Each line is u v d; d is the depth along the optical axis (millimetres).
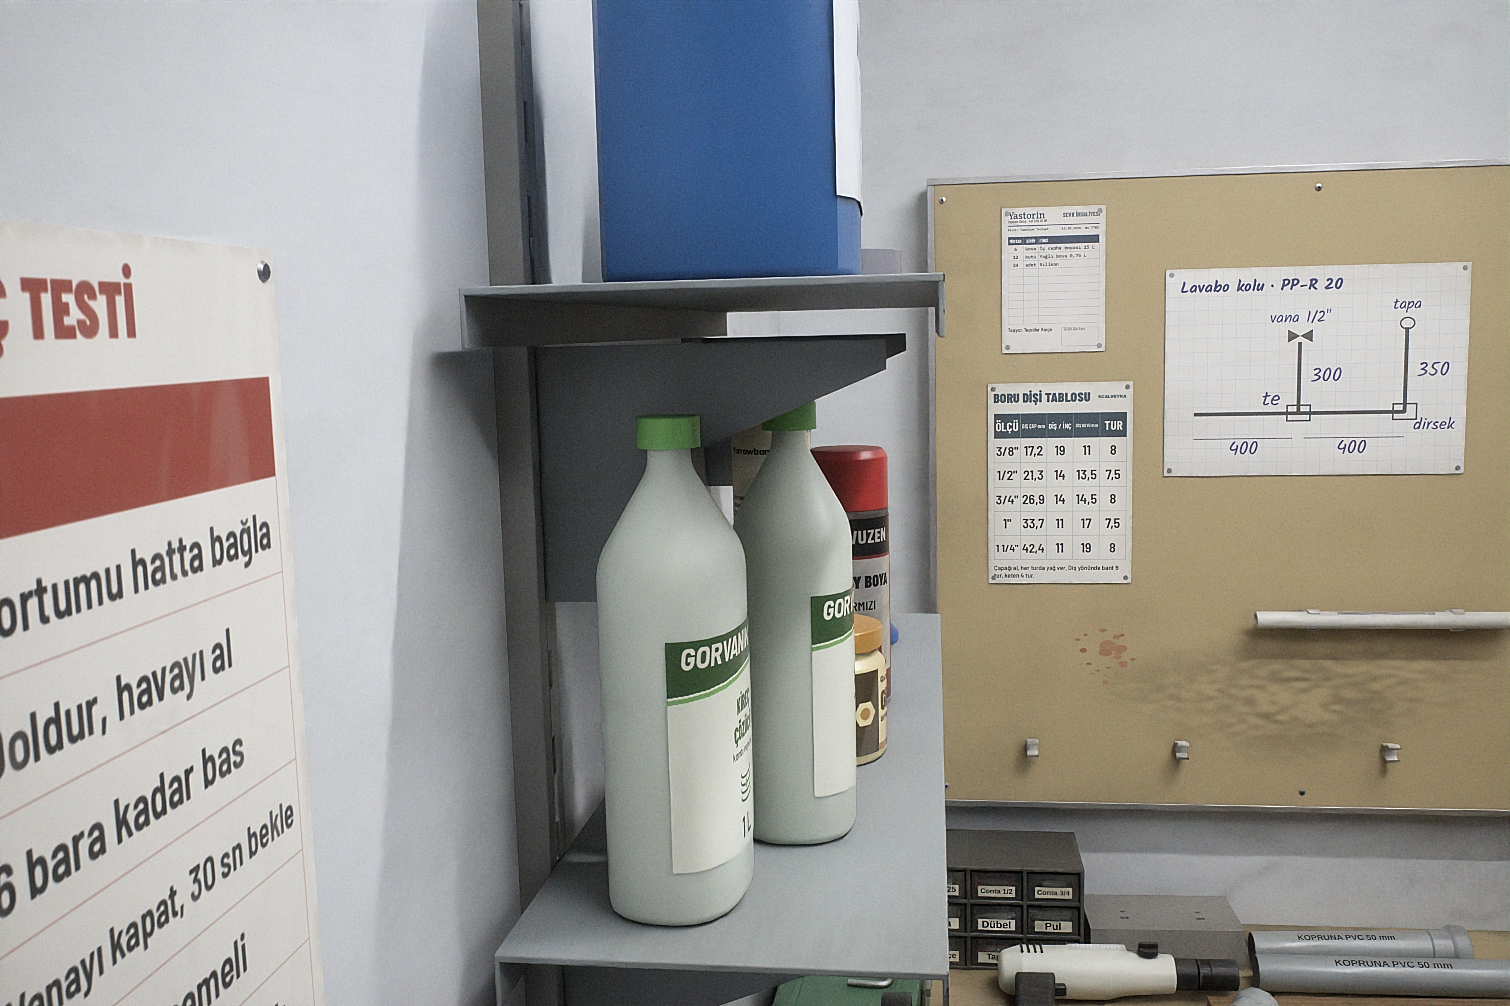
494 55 688
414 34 603
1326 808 1973
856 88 658
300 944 484
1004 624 2004
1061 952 1831
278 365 472
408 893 589
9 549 333
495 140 694
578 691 873
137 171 391
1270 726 1971
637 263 637
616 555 650
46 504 347
